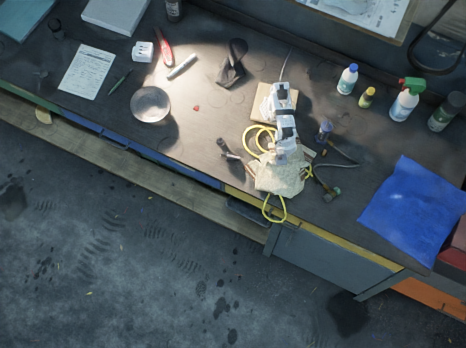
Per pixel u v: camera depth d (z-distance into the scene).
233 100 1.985
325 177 1.880
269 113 1.860
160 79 2.015
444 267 2.001
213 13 2.117
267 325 2.576
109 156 2.673
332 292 2.631
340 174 1.884
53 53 2.053
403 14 1.491
